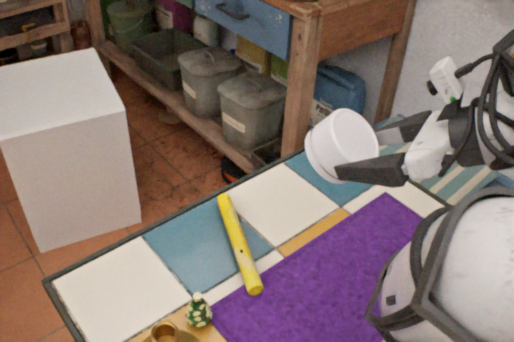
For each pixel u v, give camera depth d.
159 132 2.242
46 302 1.508
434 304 0.235
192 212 0.842
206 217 0.834
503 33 1.282
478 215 0.228
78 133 1.451
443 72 0.446
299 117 1.360
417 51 1.534
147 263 0.751
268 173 0.930
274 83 1.724
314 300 0.705
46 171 1.476
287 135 1.426
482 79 1.391
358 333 0.664
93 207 1.647
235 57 1.869
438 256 0.231
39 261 1.634
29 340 1.400
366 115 1.829
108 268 0.740
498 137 0.349
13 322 1.444
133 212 1.747
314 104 1.754
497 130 0.355
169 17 2.347
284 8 1.203
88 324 0.662
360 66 1.754
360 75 1.772
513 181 1.362
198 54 1.877
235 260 0.763
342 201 0.877
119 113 1.477
